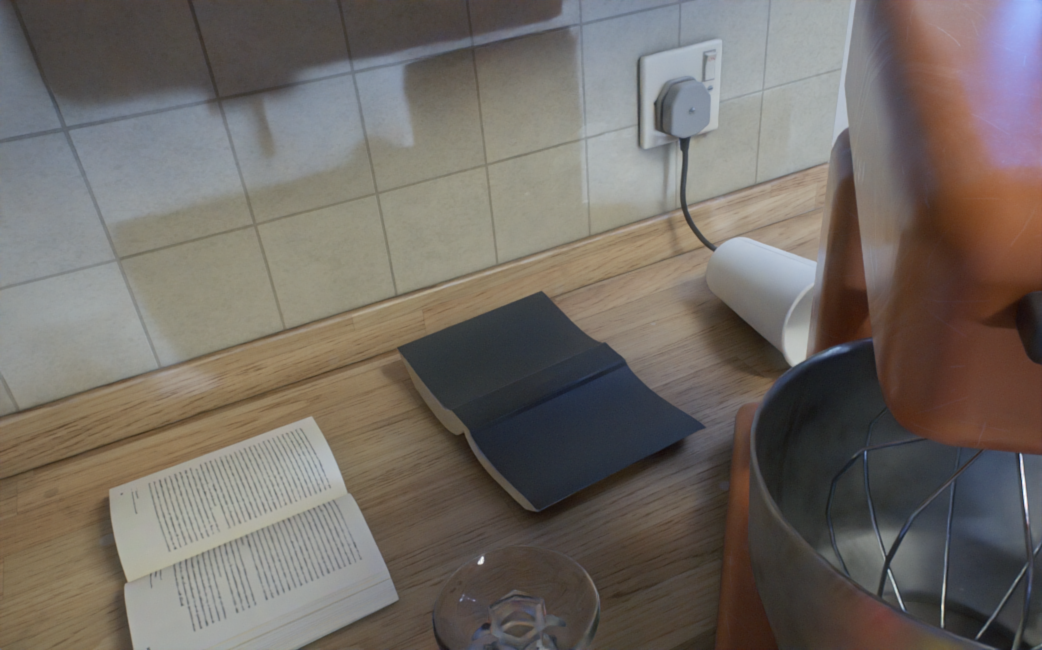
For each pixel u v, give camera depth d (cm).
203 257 66.7
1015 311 21.5
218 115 62.5
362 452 66.2
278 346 72.4
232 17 60.1
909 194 23.7
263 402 72.8
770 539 34.0
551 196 78.9
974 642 27.5
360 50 65.0
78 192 60.7
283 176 66.7
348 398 72.3
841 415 43.8
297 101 64.6
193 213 64.9
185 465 62.8
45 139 58.3
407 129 69.6
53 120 58.0
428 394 68.7
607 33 74.0
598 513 58.8
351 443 67.2
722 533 56.4
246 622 51.2
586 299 82.9
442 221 74.9
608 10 73.0
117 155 60.7
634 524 57.7
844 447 44.9
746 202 89.8
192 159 63.1
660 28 76.2
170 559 56.8
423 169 71.8
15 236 60.2
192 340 69.4
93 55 57.4
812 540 45.3
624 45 75.3
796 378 40.7
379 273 74.4
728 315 78.5
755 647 45.3
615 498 59.8
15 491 65.8
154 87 59.8
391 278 75.2
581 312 81.0
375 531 59.0
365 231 72.0
